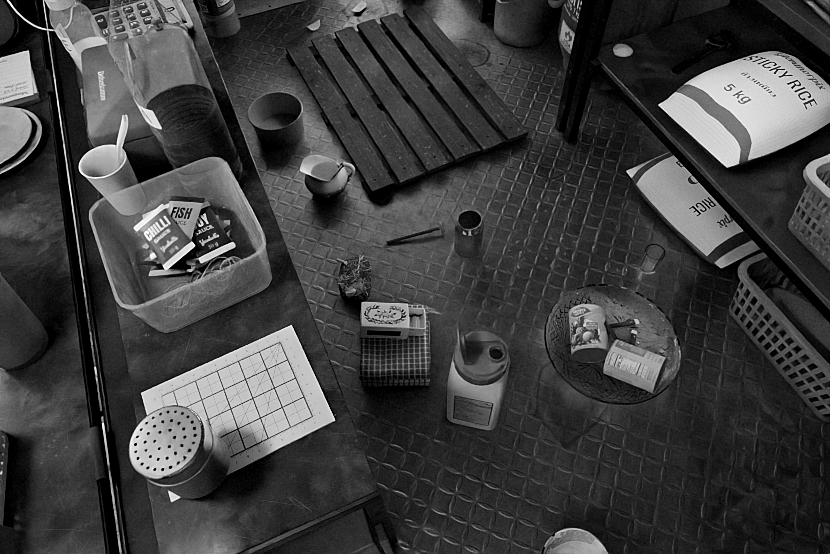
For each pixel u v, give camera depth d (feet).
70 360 2.244
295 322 2.308
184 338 2.282
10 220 2.625
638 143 5.210
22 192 2.713
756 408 3.886
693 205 4.464
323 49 5.884
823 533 3.470
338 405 2.119
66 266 2.482
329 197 4.838
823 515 3.522
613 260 4.547
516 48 5.969
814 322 3.868
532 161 5.127
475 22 6.219
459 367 3.219
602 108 5.463
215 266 2.357
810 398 3.900
